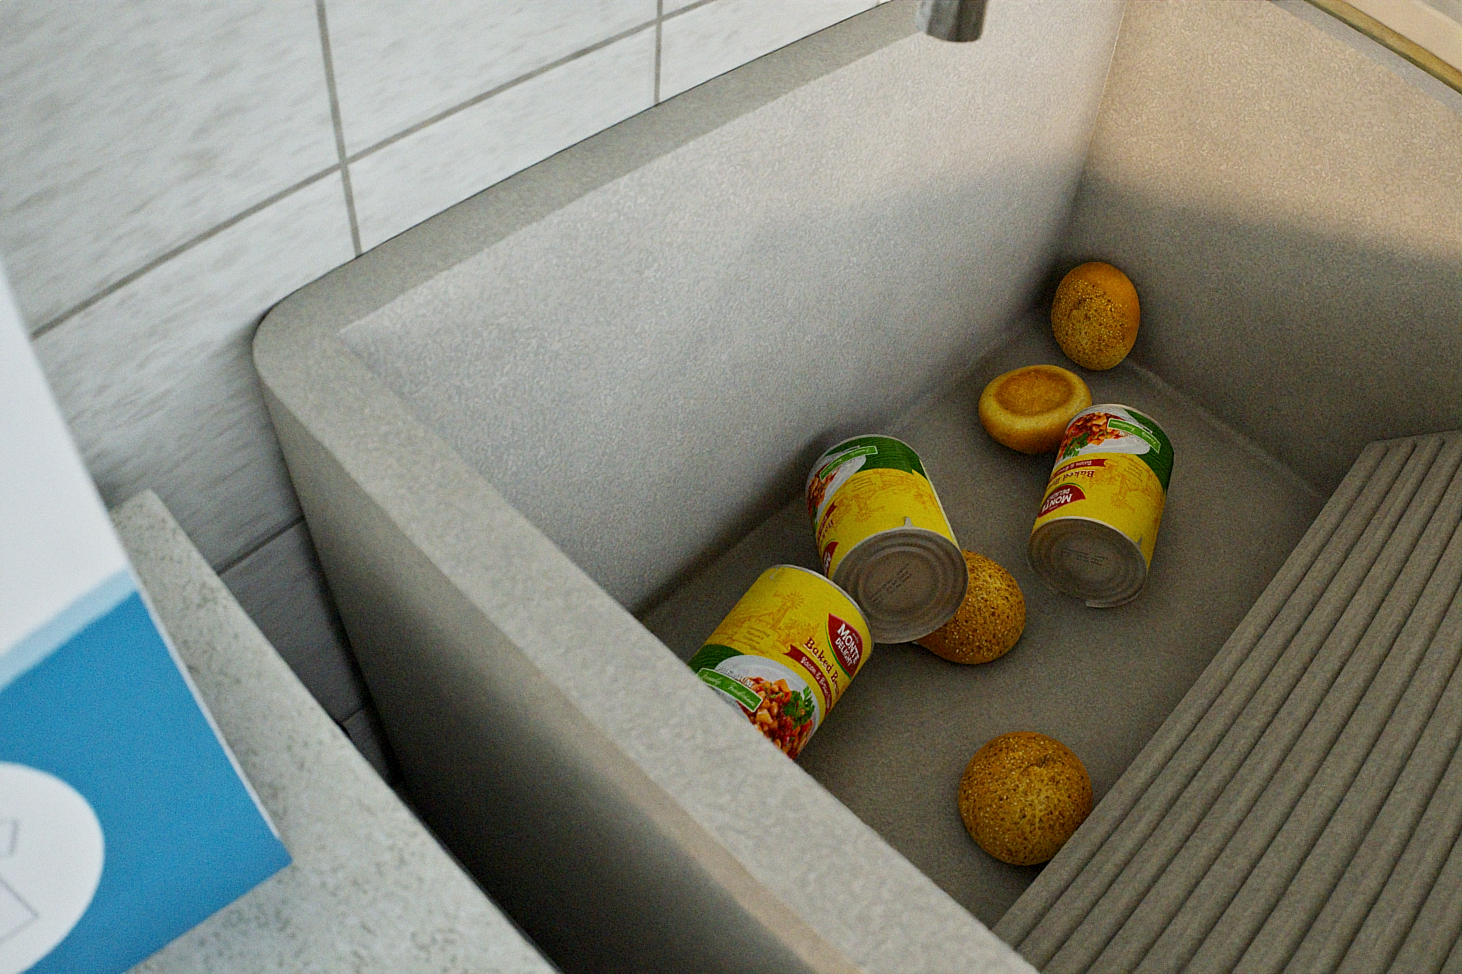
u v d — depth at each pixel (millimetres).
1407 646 538
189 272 373
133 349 371
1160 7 706
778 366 652
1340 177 676
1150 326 847
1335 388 756
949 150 659
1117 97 767
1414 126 620
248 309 402
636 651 330
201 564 348
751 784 307
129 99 317
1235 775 531
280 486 465
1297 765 511
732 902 317
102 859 232
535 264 460
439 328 440
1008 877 613
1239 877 462
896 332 740
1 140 289
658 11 471
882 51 553
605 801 350
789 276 608
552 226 455
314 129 380
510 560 346
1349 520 679
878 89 570
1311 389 771
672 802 305
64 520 177
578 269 481
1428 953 360
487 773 448
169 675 217
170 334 381
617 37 463
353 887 288
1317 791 486
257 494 457
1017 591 701
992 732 670
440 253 431
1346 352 736
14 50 275
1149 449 726
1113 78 761
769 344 632
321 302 410
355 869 291
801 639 617
